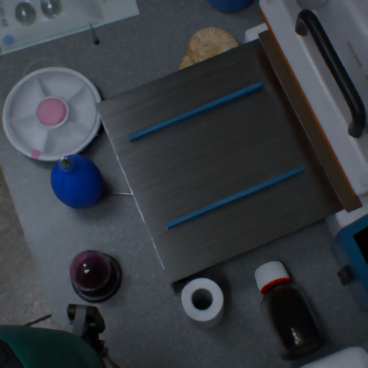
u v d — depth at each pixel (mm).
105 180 891
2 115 923
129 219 876
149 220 800
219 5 928
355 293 805
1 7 944
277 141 819
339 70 700
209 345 829
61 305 850
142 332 837
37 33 952
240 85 841
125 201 882
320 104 747
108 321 842
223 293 845
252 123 827
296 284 844
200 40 915
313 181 804
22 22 950
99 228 874
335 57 705
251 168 811
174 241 792
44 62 941
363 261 756
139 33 946
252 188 796
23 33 953
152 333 836
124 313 844
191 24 946
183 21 948
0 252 1802
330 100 739
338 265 830
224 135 824
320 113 748
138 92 844
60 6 955
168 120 823
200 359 825
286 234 861
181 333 834
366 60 804
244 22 943
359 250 759
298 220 792
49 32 952
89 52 942
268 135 822
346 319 830
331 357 449
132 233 871
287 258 853
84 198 824
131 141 824
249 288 845
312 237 859
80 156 819
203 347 829
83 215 880
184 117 824
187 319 825
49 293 855
